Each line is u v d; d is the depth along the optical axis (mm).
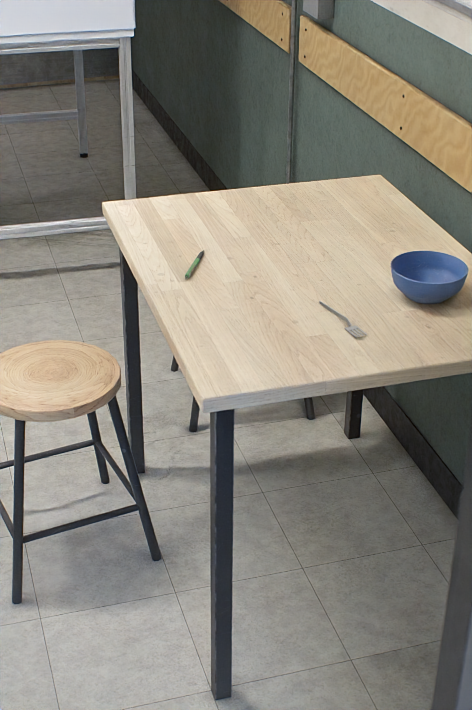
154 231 2413
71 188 4663
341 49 3005
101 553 2608
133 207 2532
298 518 2731
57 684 2248
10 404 2317
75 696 2220
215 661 2160
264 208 2534
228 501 1973
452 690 1275
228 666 2176
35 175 4795
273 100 3688
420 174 2679
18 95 5836
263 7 3598
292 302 2121
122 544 2637
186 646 2346
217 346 1968
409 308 2104
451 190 2532
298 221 2469
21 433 2326
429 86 2567
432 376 1931
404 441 2991
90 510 2751
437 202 2610
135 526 2697
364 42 2894
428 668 2296
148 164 4926
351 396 2967
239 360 1925
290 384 1857
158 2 5119
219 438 1900
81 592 2489
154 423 3097
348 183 2679
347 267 2261
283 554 2611
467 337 2006
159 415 3133
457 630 1240
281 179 3720
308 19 3234
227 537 2013
